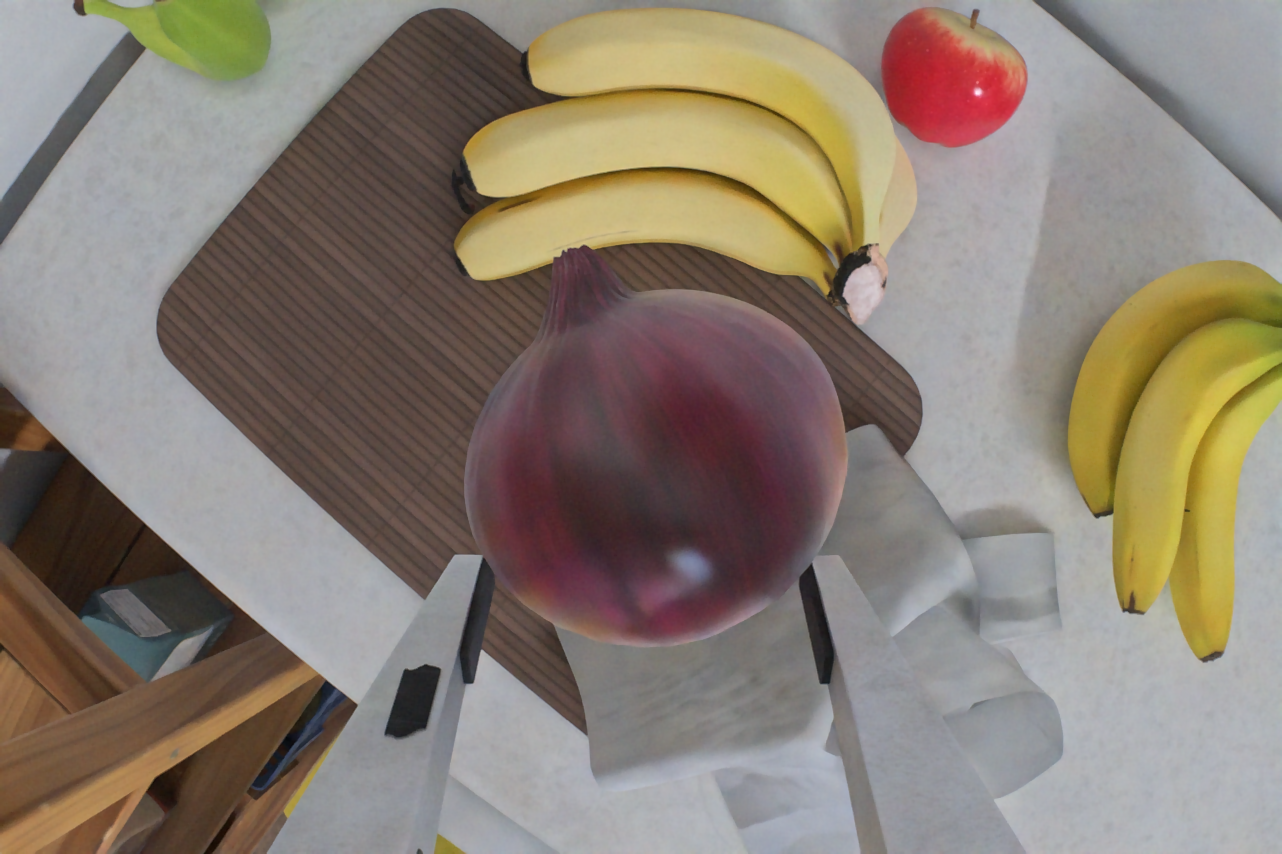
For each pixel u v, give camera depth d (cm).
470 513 17.8
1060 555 47.8
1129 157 49.2
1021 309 48.4
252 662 54.0
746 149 42.1
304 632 45.9
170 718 41.2
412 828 13.1
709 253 47.4
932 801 13.7
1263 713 47.9
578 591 16.3
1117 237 48.9
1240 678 47.9
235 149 47.0
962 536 47.6
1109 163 49.1
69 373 46.0
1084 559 47.9
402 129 47.1
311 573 46.1
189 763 73.1
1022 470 47.9
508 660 45.9
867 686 16.2
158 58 47.1
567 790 46.1
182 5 35.2
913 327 48.1
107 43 48.9
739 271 47.4
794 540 16.7
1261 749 47.8
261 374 46.1
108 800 35.6
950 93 42.3
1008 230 48.6
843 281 42.8
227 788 73.1
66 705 40.3
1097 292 48.7
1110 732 47.4
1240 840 47.5
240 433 46.3
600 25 40.5
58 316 46.1
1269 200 59.6
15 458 67.5
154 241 46.6
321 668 46.1
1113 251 48.8
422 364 46.5
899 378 47.5
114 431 46.0
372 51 47.6
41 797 28.9
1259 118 53.6
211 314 46.1
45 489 75.0
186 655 67.2
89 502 73.8
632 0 48.4
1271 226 49.5
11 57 42.4
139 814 66.9
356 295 46.5
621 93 42.5
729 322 17.1
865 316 45.0
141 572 73.8
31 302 46.1
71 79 48.1
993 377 48.1
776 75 40.8
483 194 42.8
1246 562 48.3
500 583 46.1
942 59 41.7
